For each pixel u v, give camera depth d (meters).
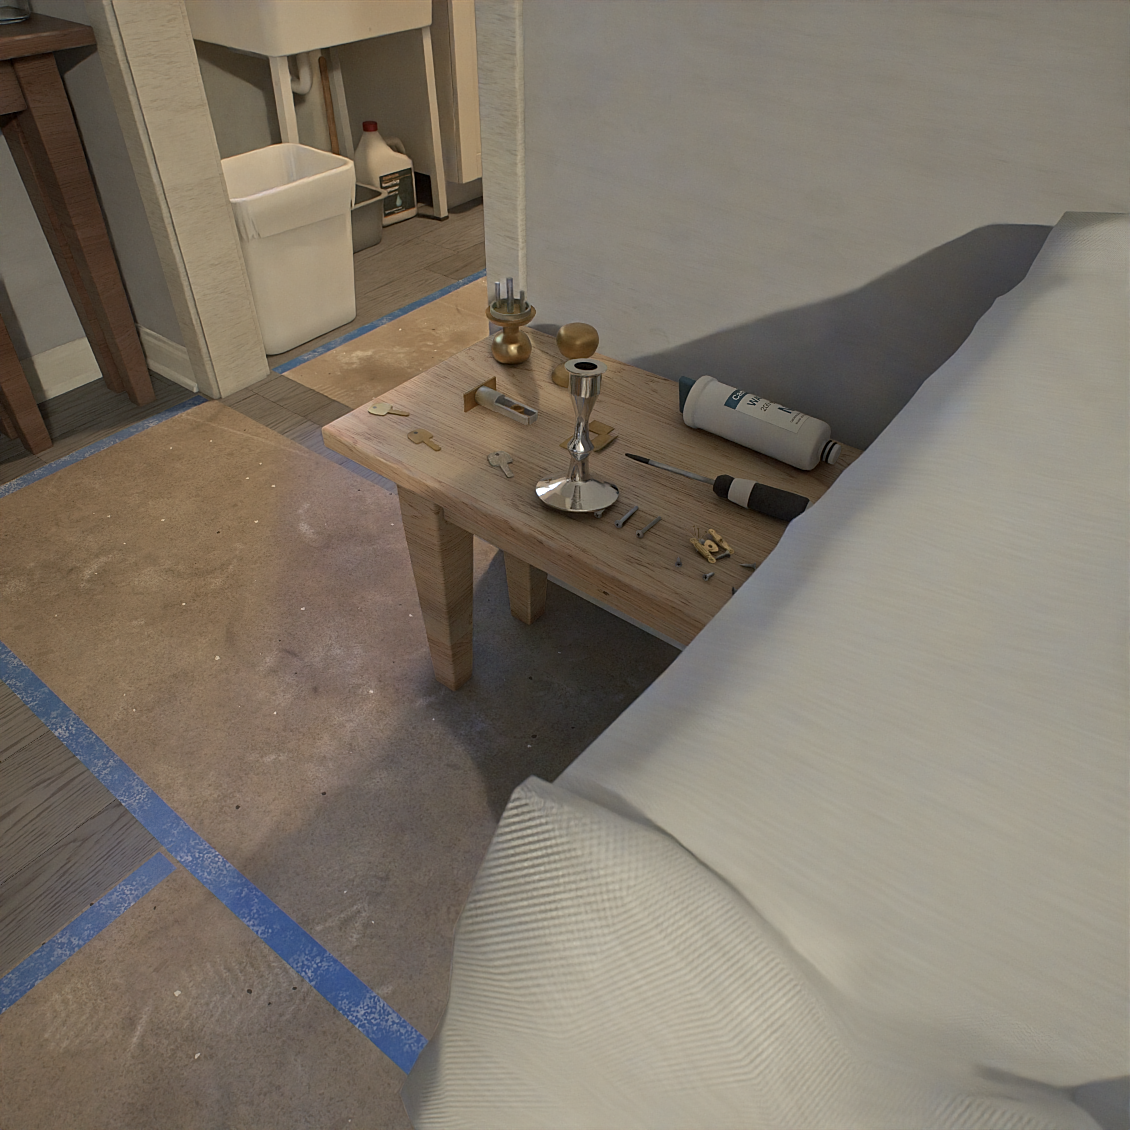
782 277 0.982
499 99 1.071
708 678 0.355
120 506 1.655
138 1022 0.962
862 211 0.891
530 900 0.270
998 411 0.504
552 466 0.975
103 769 1.209
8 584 1.488
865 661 0.351
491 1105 0.292
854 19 0.806
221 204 1.762
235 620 1.431
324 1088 0.915
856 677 0.344
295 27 2.108
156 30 1.530
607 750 0.328
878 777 0.304
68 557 1.543
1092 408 0.498
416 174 3.134
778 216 0.948
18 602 1.456
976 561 0.396
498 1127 0.295
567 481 0.914
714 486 0.922
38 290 1.854
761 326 1.031
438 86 2.612
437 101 2.644
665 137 0.981
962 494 0.438
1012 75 0.754
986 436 0.484
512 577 1.383
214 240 1.782
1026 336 0.584
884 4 0.785
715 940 0.253
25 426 1.739
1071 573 0.383
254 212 1.855
